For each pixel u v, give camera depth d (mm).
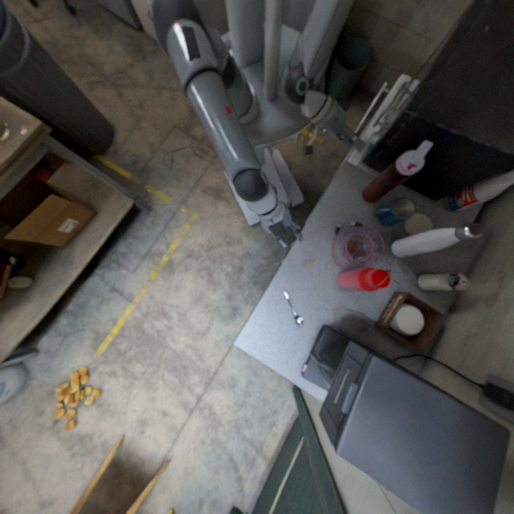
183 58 334
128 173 1798
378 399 393
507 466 470
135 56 1962
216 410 1522
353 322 737
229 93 695
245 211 1581
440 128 618
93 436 1505
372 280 533
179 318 1618
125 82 1925
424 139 663
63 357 1580
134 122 1870
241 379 1553
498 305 631
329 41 428
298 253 774
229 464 1475
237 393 1539
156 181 1788
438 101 623
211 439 1496
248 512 1440
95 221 1507
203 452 1485
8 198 1302
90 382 1554
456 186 748
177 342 1592
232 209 1749
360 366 425
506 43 644
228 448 1488
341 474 795
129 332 1604
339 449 382
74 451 1495
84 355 1581
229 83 657
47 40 1971
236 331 1604
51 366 1572
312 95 477
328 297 750
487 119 613
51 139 956
